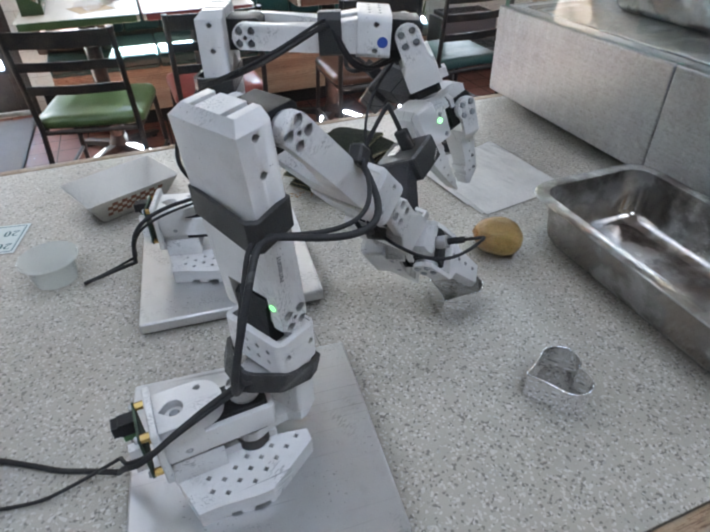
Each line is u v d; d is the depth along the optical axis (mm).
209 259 568
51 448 418
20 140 3086
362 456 394
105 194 721
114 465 405
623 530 362
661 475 395
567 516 370
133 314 543
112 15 2336
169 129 3215
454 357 491
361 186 341
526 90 908
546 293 563
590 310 541
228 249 311
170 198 556
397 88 511
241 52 3163
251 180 258
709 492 384
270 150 261
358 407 429
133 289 575
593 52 754
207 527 352
